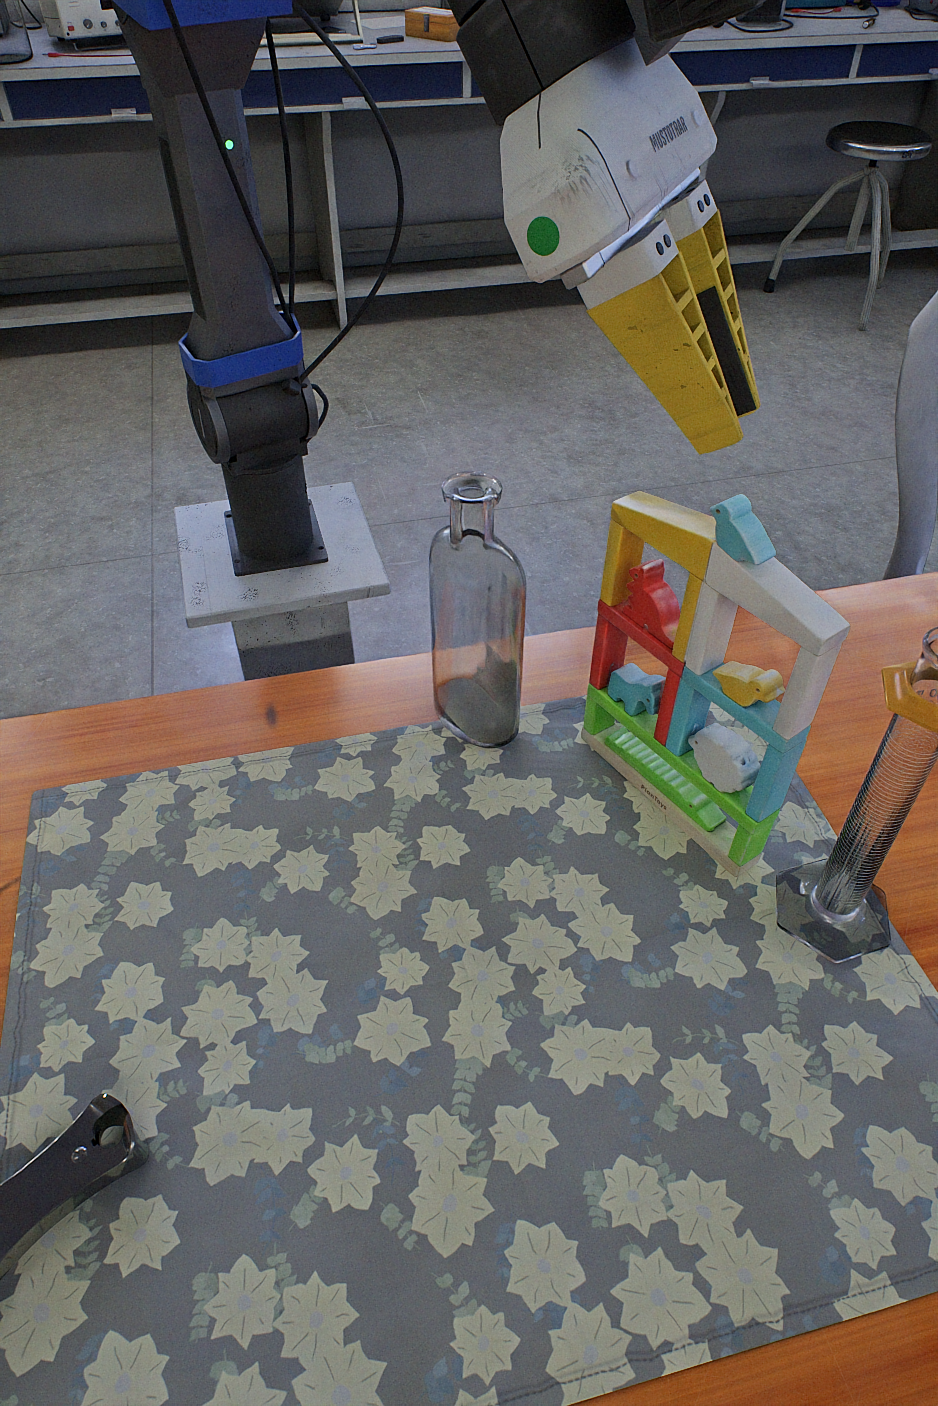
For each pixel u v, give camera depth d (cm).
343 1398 37.1
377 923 52.5
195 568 77.6
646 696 54.7
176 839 56.6
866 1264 40.6
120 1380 37.4
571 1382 37.5
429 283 288.0
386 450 239.2
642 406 257.2
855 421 252.0
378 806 58.5
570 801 59.0
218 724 63.7
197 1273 40.1
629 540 51.4
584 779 60.3
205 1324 38.8
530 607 193.9
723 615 47.9
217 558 78.6
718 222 36.4
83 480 227.8
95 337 286.4
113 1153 41.6
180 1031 47.9
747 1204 42.3
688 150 33.8
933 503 117.8
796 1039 47.8
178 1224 41.5
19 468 231.6
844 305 308.6
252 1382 37.4
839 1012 48.9
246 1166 43.3
